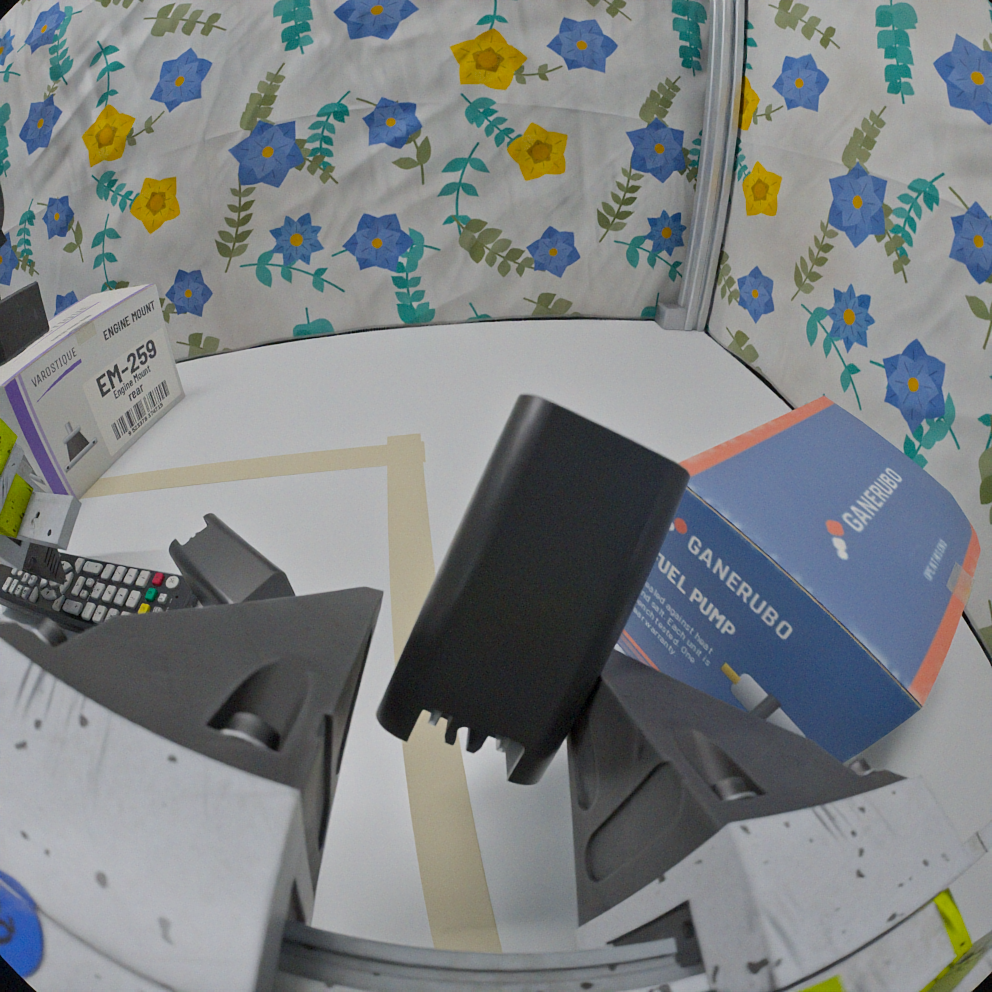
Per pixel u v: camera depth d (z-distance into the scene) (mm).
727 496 148
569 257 495
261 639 55
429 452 333
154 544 253
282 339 487
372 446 337
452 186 413
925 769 143
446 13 281
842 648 108
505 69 336
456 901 128
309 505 289
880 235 253
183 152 311
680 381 433
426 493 301
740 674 150
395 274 468
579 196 448
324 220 409
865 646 101
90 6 121
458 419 366
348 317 489
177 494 291
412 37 295
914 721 167
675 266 519
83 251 331
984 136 113
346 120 346
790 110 291
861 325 303
